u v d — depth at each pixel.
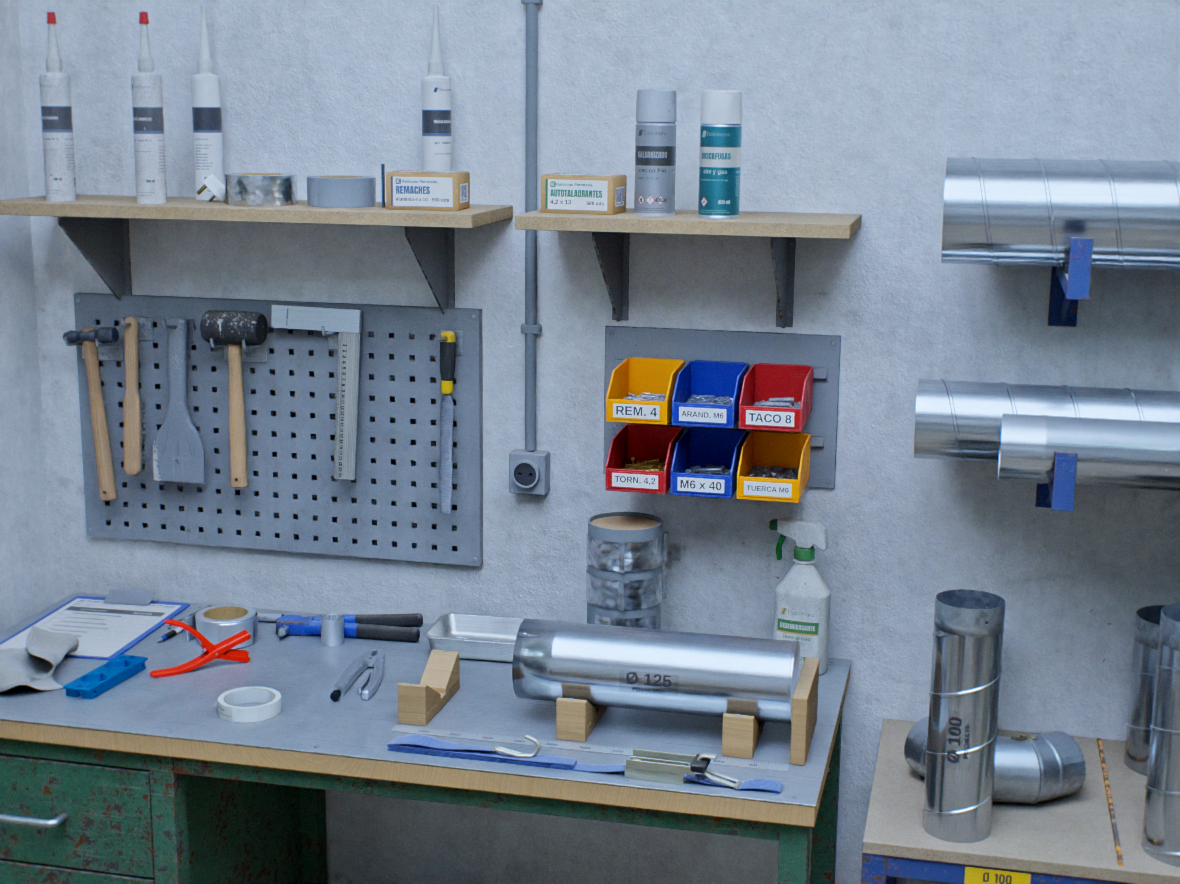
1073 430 2.325
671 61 2.701
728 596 2.861
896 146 2.644
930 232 2.658
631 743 2.449
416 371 2.892
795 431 2.595
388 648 2.860
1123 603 2.704
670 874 2.992
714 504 2.834
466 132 2.806
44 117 2.768
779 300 2.649
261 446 2.991
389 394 2.913
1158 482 2.307
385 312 2.884
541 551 2.926
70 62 2.951
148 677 2.707
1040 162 2.384
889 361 2.715
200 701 2.602
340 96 2.845
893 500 2.759
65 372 3.078
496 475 2.917
